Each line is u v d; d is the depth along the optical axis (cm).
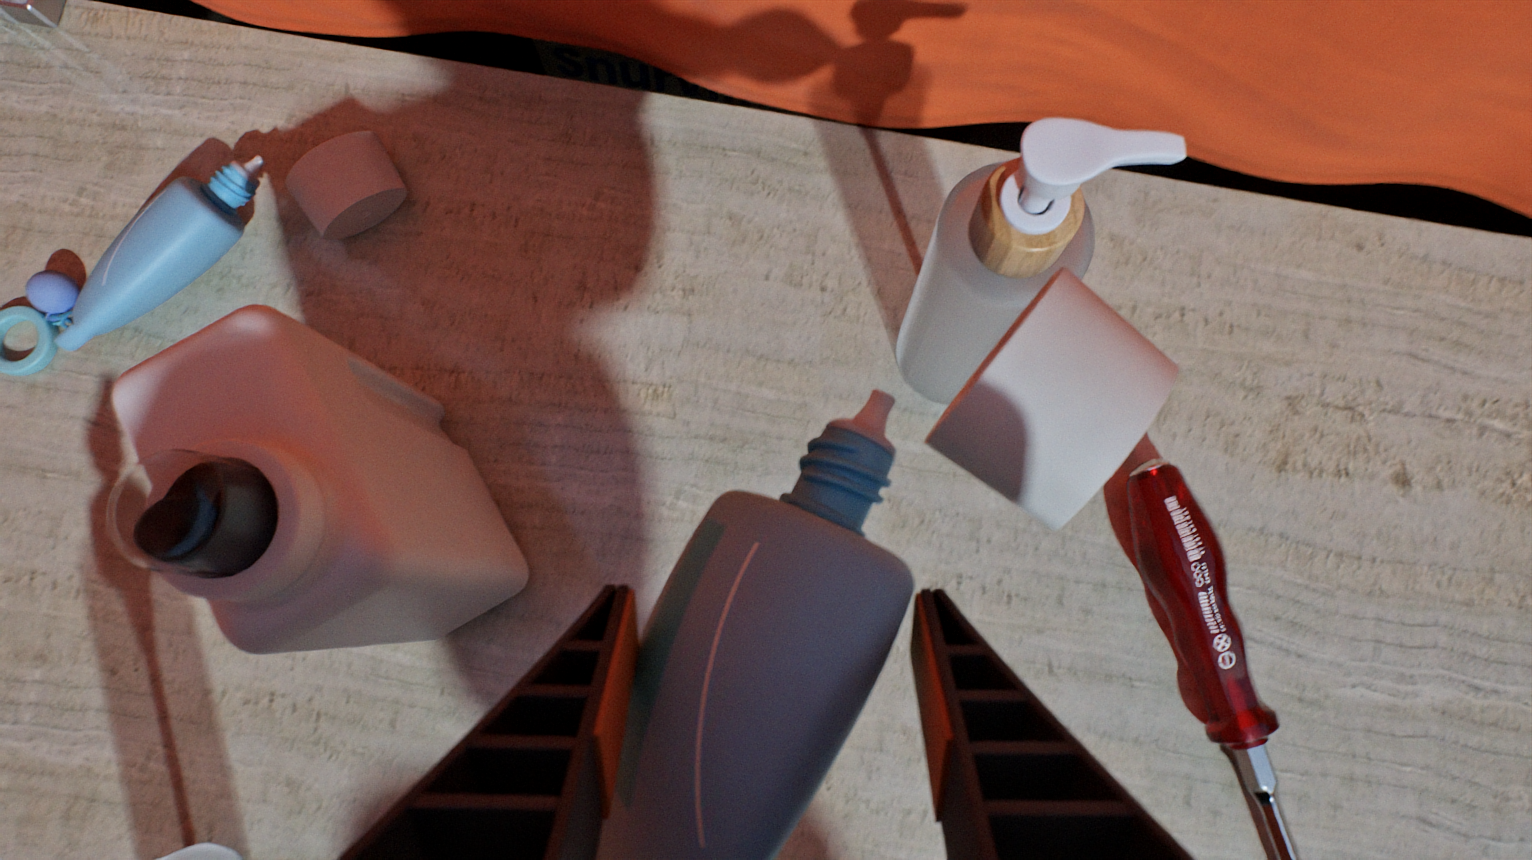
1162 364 19.3
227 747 42.5
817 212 45.4
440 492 35.9
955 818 13.5
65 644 43.4
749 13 39.4
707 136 46.2
